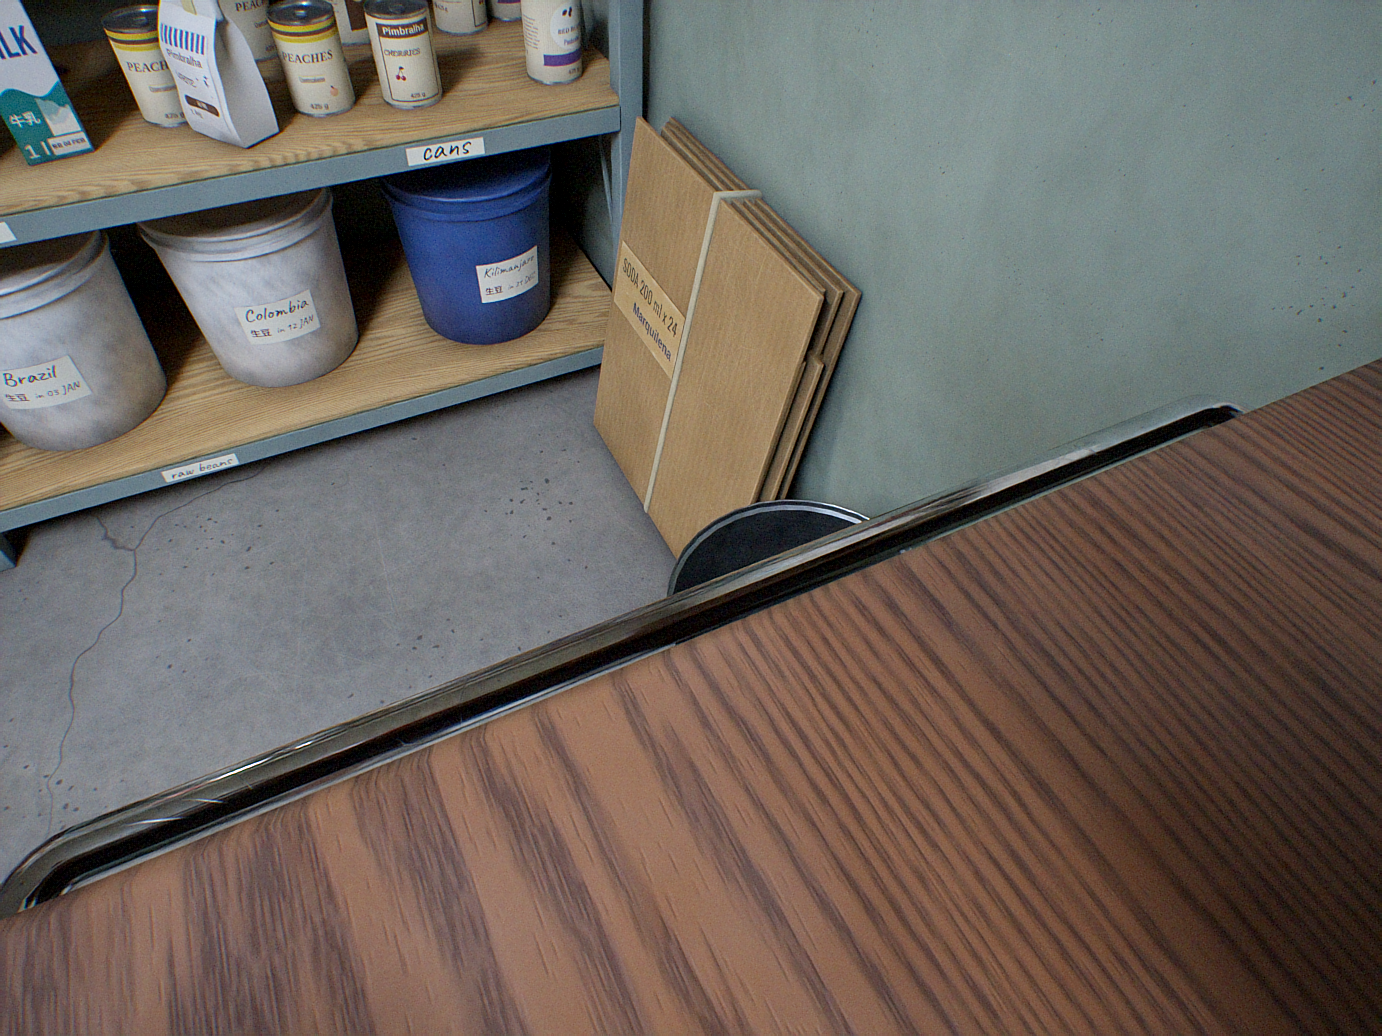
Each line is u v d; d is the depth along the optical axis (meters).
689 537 1.207
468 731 0.127
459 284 1.306
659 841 0.116
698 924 0.109
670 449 1.205
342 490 1.344
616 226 1.299
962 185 0.693
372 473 1.370
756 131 0.952
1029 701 0.132
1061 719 0.131
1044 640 0.140
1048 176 0.614
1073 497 0.162
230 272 1.148
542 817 0.118
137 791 1.016
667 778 0.122
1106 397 0.628
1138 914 0.112
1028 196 0.636
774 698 0.131
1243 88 0.476
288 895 0.110
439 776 0.121
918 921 0.111
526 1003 0.103
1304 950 0.110
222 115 0.970
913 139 0.728
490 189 1.206
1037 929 0.110
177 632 1.163
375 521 1.304
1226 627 0.143
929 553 0.151
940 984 0.106
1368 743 0.130
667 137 1.069
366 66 1.171
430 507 1.326
